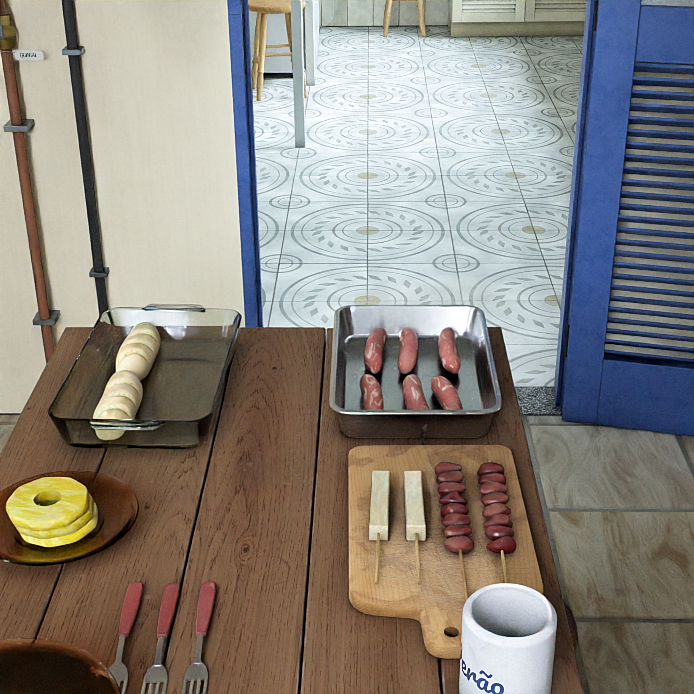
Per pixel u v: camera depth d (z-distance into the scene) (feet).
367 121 18.034
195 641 3.959
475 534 4.382
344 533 4.491
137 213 9.346
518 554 4.271
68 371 5.682
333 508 4.639
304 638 3.976
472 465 4.800
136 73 8.825
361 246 13.546
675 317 9.371
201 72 8.811
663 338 9.486
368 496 4.610
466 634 3.538
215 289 9.640
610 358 9.631
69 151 9.120
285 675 3.810
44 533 4.348
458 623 3.941
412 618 4.043
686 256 9.058
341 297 12.306
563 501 8.961
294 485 4.785
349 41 22.877
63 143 9.091
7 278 9.635
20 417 5.297
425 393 5.435
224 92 8.877
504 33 23.051
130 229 9.411
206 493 4.741
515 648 3.438
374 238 13.763
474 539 4.354
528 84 19.860
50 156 9.142
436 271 12.883
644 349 9.812
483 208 14.606
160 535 4.491
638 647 7.512
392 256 13.275
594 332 9.532
